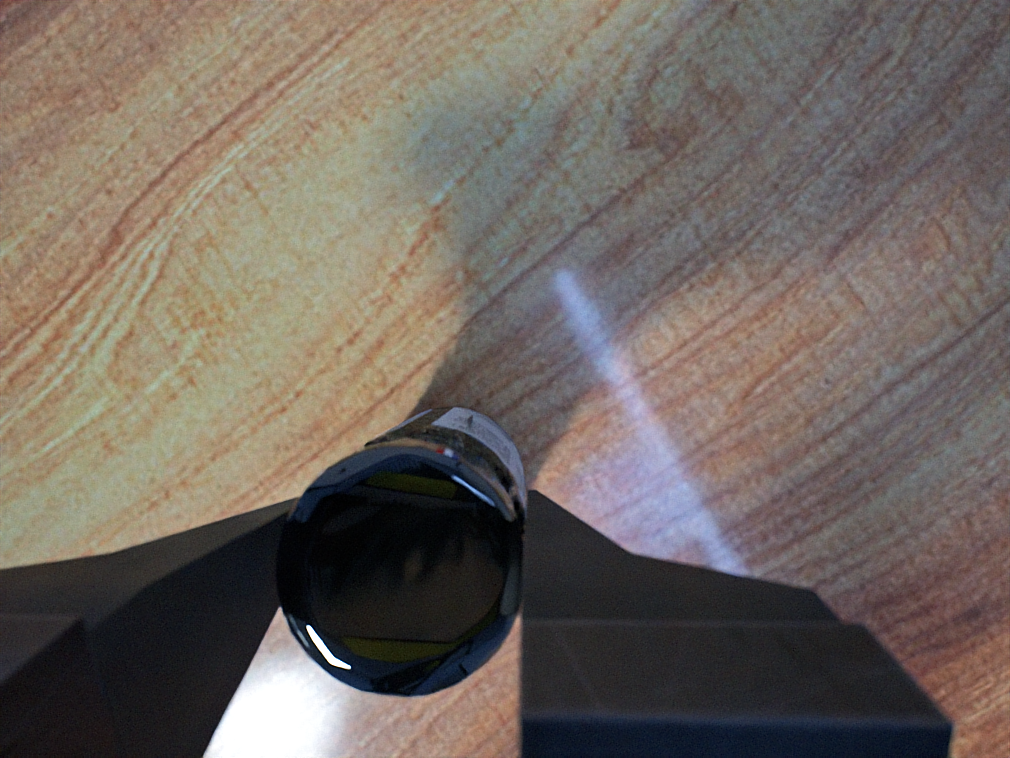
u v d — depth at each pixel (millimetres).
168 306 167
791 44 162
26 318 168
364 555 89
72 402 167
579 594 58
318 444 165
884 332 161
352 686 89
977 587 160
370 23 166
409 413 164
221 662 77
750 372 162
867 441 161
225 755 165
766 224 162
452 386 164
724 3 163
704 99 163
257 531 88
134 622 61
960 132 161
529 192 164
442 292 164
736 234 162
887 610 160
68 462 167
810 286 162
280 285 166
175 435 166
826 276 161
